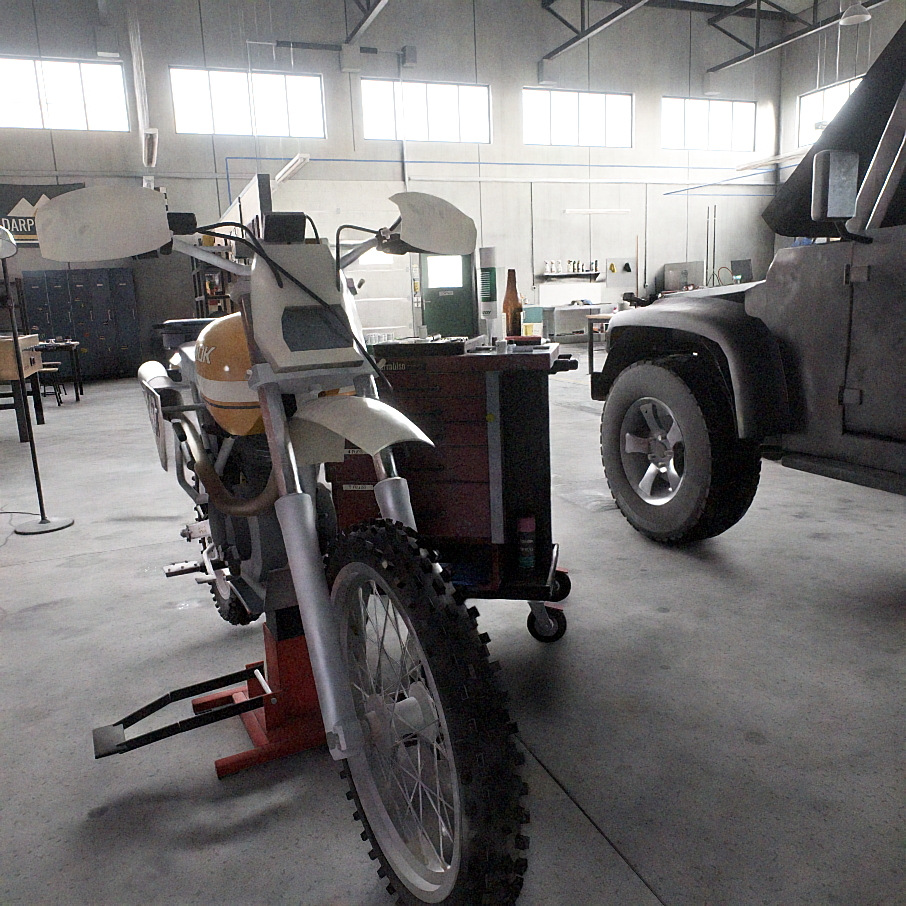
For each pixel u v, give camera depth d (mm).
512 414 2501
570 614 2627
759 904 1364
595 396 3819
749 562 3040
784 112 17174
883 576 2836
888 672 2145
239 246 1546
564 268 15980
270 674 2041
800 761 1765
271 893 1441
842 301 2421
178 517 4077
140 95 12598
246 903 1420
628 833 1557
